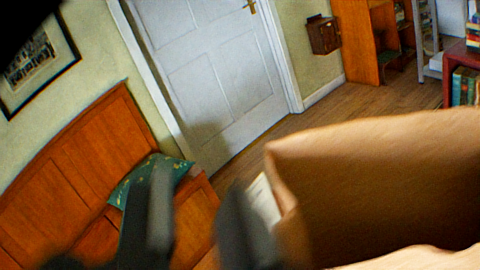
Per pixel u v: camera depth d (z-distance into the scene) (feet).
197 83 5.650
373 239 1.405
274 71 6.946
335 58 7.927
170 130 5.416
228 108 6.588
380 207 1.251
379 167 1.089
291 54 6.733
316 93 8.018
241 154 7.366
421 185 1.174
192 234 5.189
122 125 4.497
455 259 0.681
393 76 8.423
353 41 7.272
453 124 0.943
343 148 1.022
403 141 1.001
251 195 0.339
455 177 1.132
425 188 1.193
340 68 8.297
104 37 3.413
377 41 8.157
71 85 3.449
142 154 5.098
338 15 6.757
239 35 5.701
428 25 8.935
